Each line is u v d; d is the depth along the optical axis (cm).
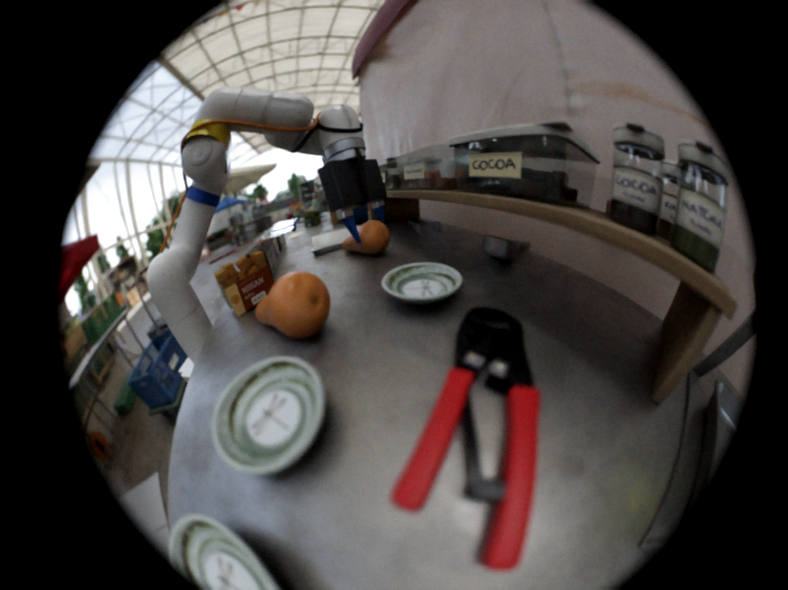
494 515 6.1
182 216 21.5
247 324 22.8
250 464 7.5
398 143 84.3
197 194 21.4
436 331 19.7
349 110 25.2
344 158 28.5
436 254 37.5
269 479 8.1
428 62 41.1
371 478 9.1
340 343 19.1
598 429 8.7
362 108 103.1
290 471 8.9
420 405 13.2
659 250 6.7
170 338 80.8
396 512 7.3
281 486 7.9
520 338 15.3
